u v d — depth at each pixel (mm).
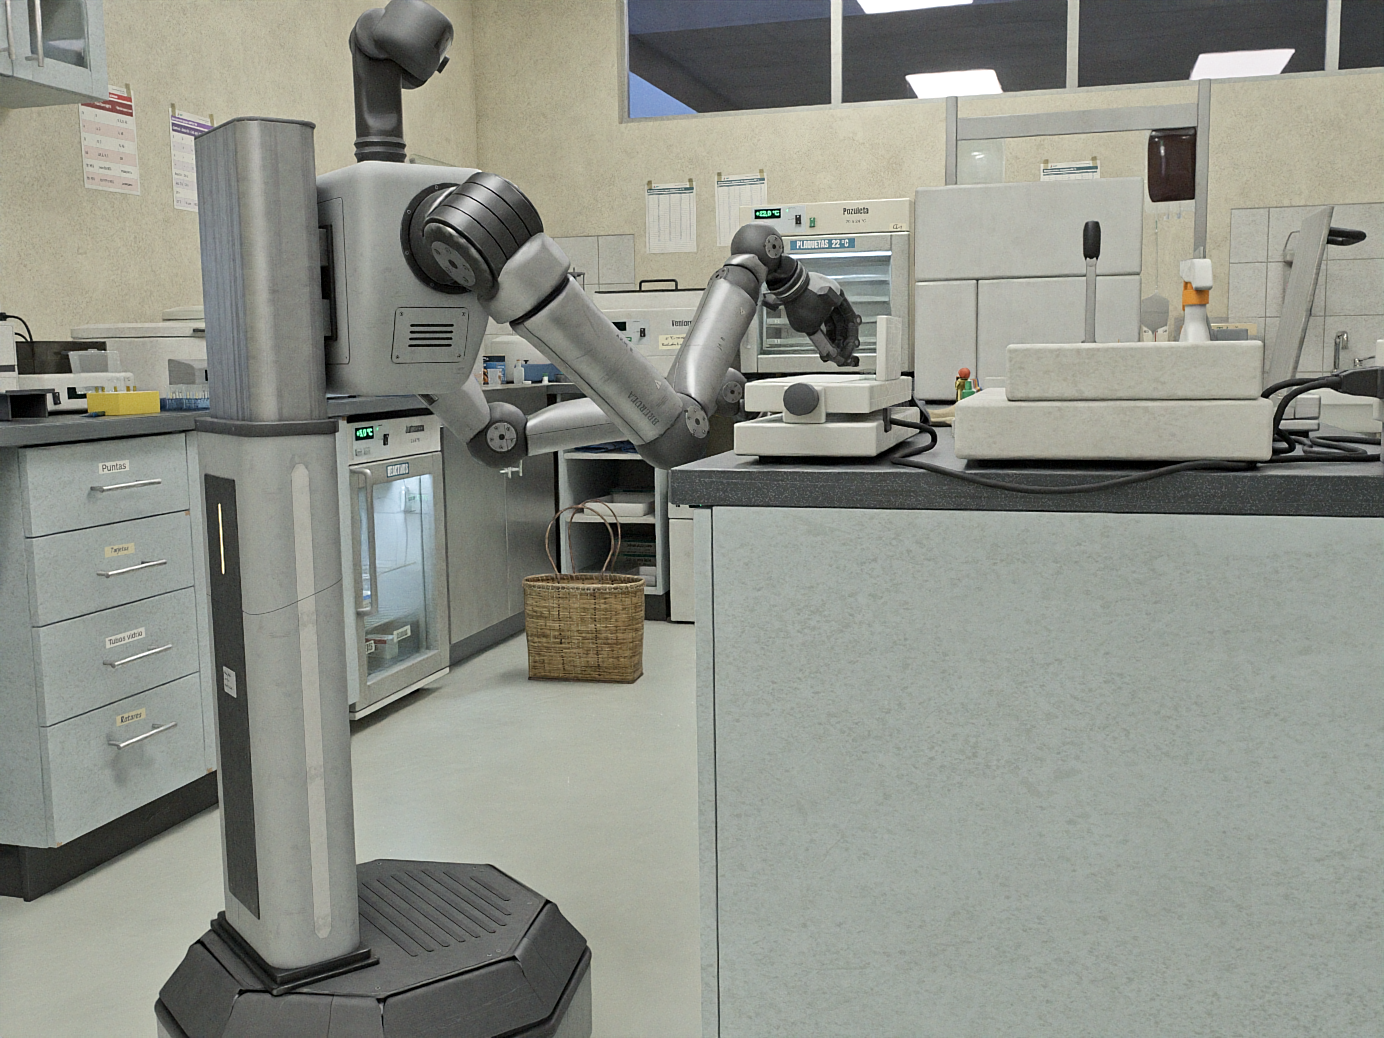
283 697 1581
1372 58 8045
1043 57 7871
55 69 2988
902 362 4629
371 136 1680
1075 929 1221
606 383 1617
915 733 1241
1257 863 1169
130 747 2681
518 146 5651
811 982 1299
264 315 1544
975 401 1217
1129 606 1174
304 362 1573
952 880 1247
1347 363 4858
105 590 2604
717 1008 1333
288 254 1551
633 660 4110
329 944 1640
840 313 2008
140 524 2698
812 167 5318
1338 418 4534
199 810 3005
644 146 5498
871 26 7048
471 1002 1629
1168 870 1191
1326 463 1218
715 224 5454
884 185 5248
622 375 1618
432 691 4060
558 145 5601
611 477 5588
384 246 1566
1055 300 2534
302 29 4422
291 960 1618
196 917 2441
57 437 2443
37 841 2499
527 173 5654
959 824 1239
